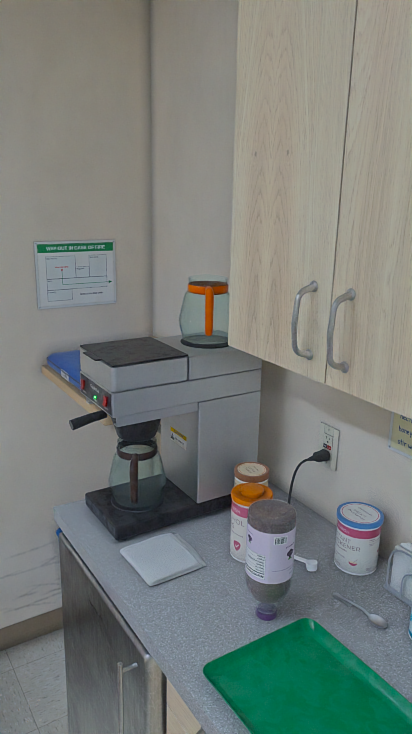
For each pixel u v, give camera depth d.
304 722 1.034
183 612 1.293
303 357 1.157
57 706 2.170
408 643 1.223
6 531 2.297
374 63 0.926
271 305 1.218
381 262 0.965
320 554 1.506
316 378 1.134
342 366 1.055
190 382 1.513
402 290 0.938
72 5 1.951
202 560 1.452
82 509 1.686
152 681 1.279
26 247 2.066
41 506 2.348
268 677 1.125
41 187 2.042
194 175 1.992
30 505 2.322
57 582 2.476
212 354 1.527
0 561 2.316
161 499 1.641
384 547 1.497
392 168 0.923
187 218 2.067
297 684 1.111
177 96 2.013
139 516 1.562
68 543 1.643
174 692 1.254
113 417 1.423
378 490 1.487
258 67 1.153
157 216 2.244
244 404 1.626
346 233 1.020
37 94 1.962
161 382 1.468
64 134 2.038
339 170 1.014
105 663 1.486
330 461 1.612
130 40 2.075
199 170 1.963
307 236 1.102
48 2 1.913
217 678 1.118
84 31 1.990
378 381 1.005
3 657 2.384
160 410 1.495
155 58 2.099
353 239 1.009
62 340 2.219
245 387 1.612
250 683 1.110
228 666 1.143
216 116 1.843
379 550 1.513
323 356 1.110
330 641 1.203
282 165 1.133
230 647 1.199
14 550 2.336
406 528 1.428
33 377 2.197
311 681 1.118
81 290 2.204
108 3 2.008
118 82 2.089
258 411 1.659
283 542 1.193
